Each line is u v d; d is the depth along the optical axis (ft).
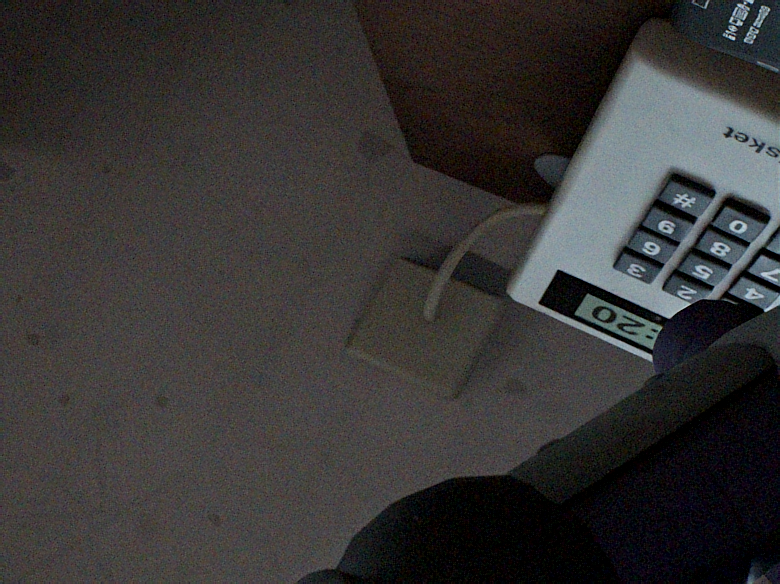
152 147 2.744
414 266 2.569
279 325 2.646
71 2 2.828
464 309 2.543
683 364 0.434
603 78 1.822
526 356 2.580
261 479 2.595
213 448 2.617
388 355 2.543
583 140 1.742
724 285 1.861
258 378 2.632
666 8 1.540
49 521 2.628
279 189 2.696
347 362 2.617
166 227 2.709
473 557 0.376
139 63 2.782
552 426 2.551
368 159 2.687
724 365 0.420
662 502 0.393
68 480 2.638
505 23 1.788
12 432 2.669
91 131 2.766
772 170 1.612
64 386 2.674
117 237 2.717
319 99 2.722
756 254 1.765
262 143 2.718
